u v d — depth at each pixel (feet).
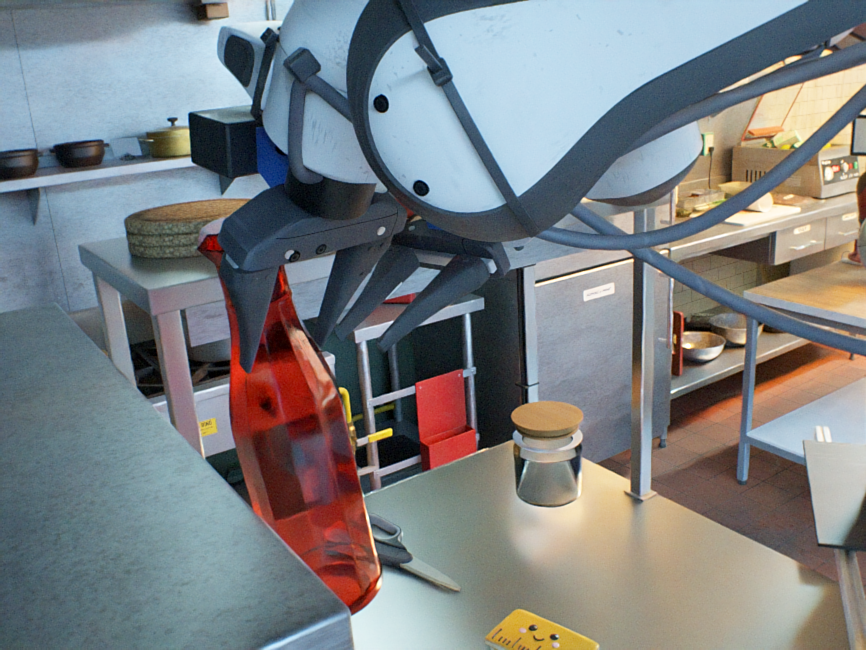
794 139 13.207
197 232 2.610
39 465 1.678
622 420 10.174
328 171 1.310
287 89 1.266
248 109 1.628
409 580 3.323
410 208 0.985
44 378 2.193
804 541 8.925
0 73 7.644
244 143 1.533
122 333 3.068
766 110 14.392
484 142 0.837
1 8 7.349
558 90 0.810
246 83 1.398
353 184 1.409
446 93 0.823
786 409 12.199
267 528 1.391
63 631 1.151
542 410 3.854
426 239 2.132
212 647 1.102
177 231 2.592
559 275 9.143
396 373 10.808
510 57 0.806
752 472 10.473
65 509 1.494
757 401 12.549
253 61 1.369
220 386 7.450
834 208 12.180
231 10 8.750
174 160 7.816
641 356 3.593
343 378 10.625
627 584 3.196
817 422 10.053
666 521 3.607
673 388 11.203
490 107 0.827
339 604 1.178
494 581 3.278
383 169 0.925
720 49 0.761
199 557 1.316
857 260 10.198
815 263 14.427
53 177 7.238
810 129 15.288
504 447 4.414
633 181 2.087
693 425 11.911
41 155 7.370
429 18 0.828
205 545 1.350
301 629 1.132
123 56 8.239
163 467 1.636
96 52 8.085
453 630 3.007
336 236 1.515
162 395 7.317
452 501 3.905
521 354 4.292
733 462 10.764
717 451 11.091
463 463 4.269
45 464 1.681
